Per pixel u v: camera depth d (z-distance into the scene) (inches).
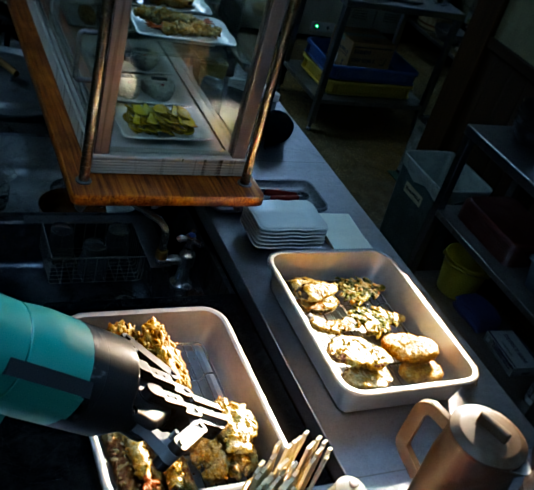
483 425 43.66
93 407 20.42
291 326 60.02
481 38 131.54
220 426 25.17
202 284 70.89
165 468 21.84
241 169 61.68
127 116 60.48
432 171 138.69
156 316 55.16
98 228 75.99
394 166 175.10
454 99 138.00
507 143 111.64
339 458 50.46
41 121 93.99
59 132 60.47
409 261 127.64
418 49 246.98
